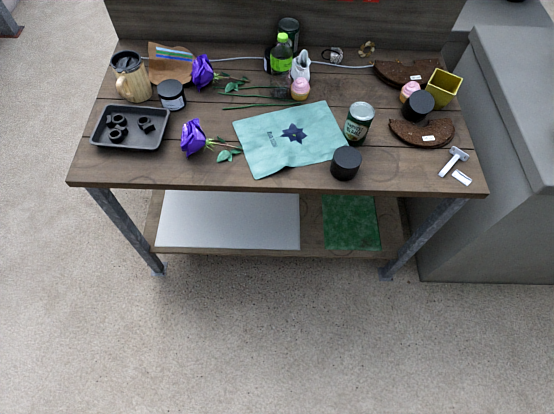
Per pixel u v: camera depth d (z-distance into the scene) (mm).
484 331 1550
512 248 1291
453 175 977
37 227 1729
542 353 1512
